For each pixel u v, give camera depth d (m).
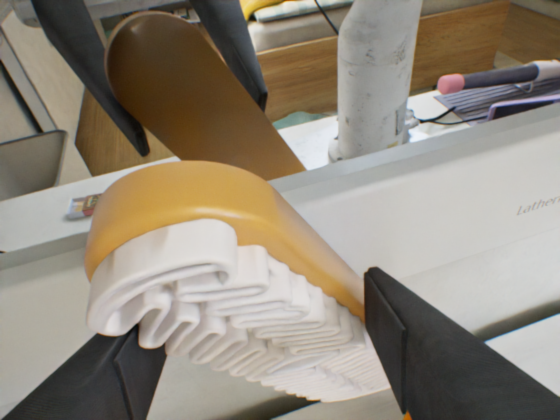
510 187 0.188
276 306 0.083
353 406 0.350
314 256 0.092
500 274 0.345
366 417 0.342
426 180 0.166
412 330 0.080
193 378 0.308
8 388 0.177
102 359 0.079
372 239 0.182
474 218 0.196
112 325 0.083
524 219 0.210
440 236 0.197
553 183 0.196
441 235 0.197
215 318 0.090
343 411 0.347
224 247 0.068
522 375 0.062
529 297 0.399
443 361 0.068
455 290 0.340
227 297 0.077
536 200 0.202
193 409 0.343
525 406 0.055
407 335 0.081
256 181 0.082
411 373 0.080
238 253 0.077
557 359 0.359
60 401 0.067
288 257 0.085
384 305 0.092
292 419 0.347
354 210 0.166
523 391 0.058
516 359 0.364
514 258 0.333
